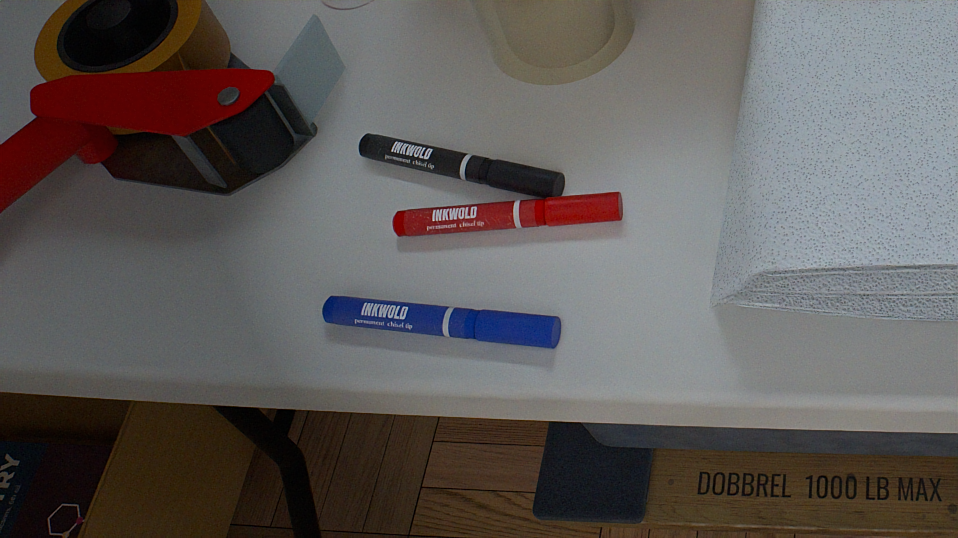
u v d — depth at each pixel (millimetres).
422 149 712
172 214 700
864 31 673
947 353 635
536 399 625
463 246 684
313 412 1368
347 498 1298
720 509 1175
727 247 655
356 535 1269
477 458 1331
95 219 697
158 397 649
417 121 748
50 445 1256
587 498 1152
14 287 664
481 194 709
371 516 1284
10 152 671
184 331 646
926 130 622
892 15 682
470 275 671
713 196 707
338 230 692
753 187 608
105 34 714
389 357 635
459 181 716
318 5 820
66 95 681
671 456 1213
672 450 1217
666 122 746
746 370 630
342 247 684
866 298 625
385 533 1271
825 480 1194
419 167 711
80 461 1244
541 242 686
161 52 714
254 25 807
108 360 633
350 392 629
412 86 768
